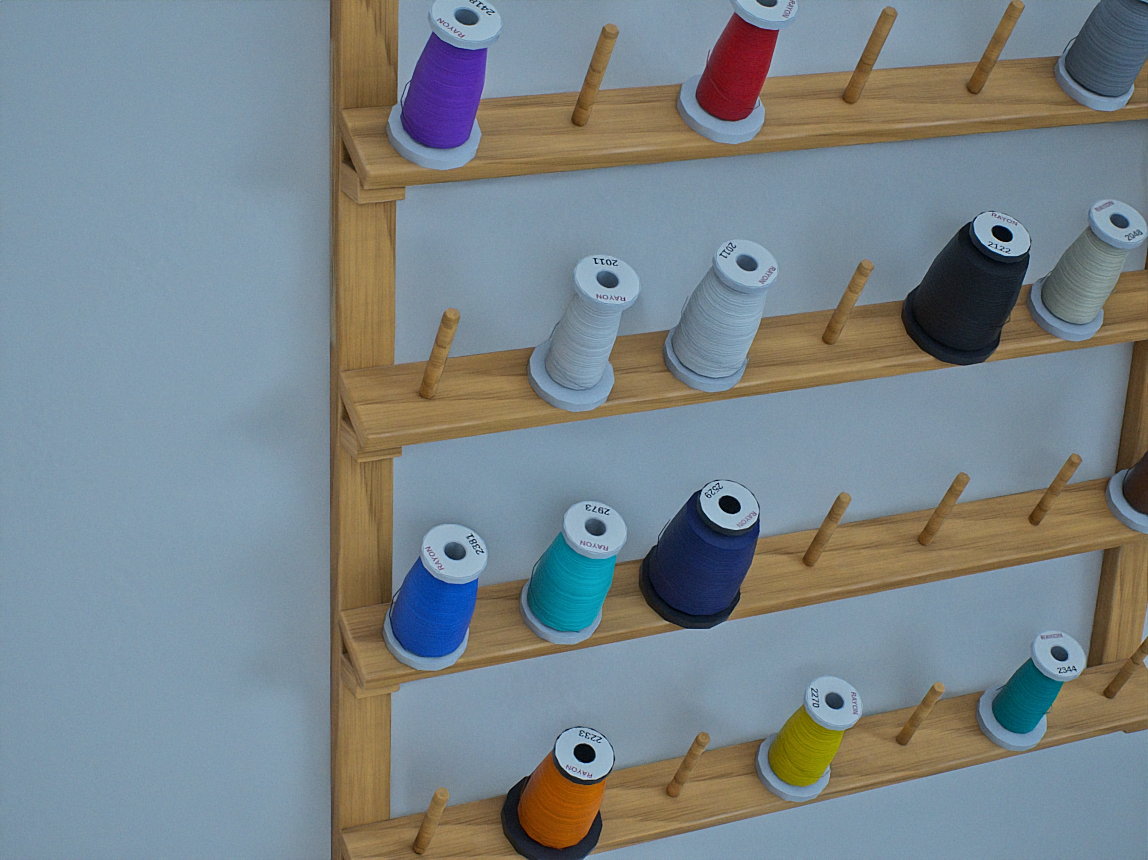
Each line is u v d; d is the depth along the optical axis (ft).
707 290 2.728
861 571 3.061
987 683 3.401
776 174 2.899
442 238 2.723
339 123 2.569
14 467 2.590
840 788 3.169
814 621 3.205
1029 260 3.135
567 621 2.829
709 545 2.823
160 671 2.772
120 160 2.511
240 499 2.733
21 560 2.637
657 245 2.860
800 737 3.062
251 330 2.658
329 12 2.555
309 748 2.910
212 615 2.775
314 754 2.916
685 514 2.844
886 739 3.242
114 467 2.645
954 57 2.954
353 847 2.915
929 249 3.052
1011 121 2.874
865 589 3.057
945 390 3.155
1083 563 3.397
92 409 2.606
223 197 2.581
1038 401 3.238
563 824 2.922
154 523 2.695
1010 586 3.348
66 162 2.485
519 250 2.776
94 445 2.624
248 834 2.917
